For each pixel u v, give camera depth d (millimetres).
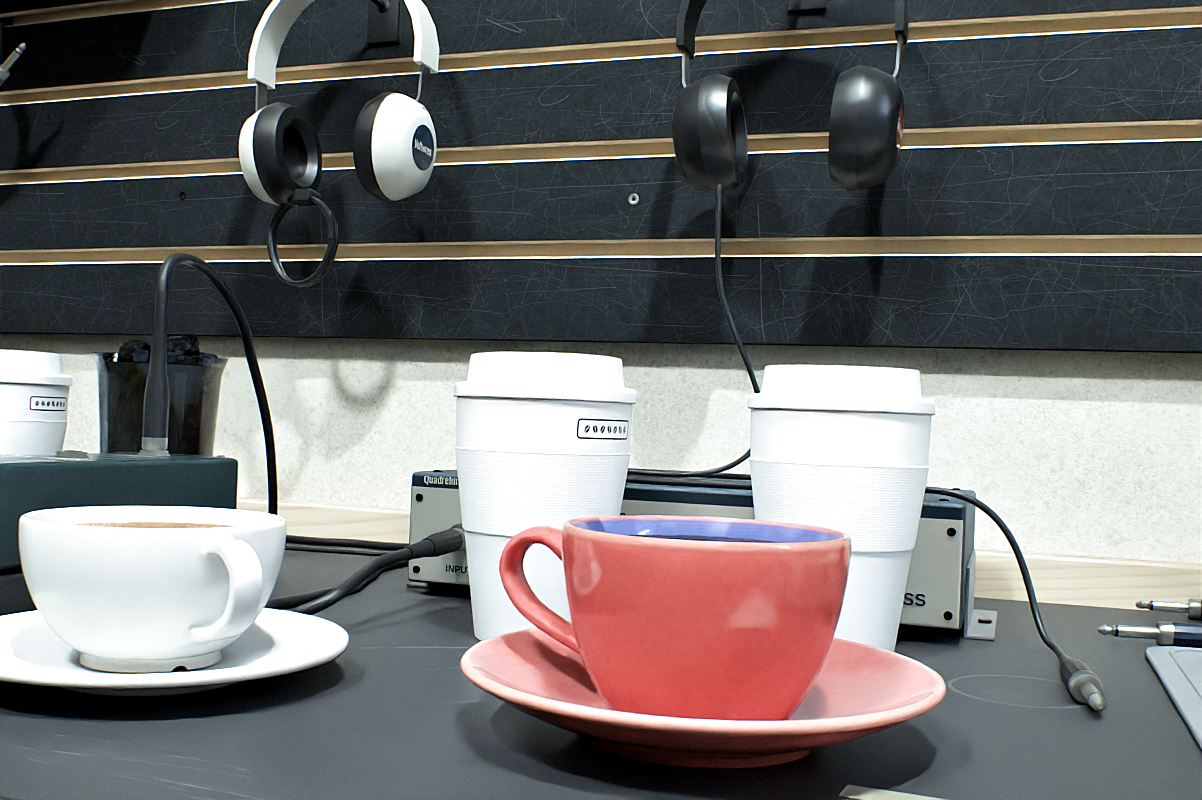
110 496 558
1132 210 778
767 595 368
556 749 388
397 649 541
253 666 416
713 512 645
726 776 365
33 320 1082
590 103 906
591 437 551
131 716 404
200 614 435
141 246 1043
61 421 807
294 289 989
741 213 865
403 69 976
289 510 973
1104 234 783
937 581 605
